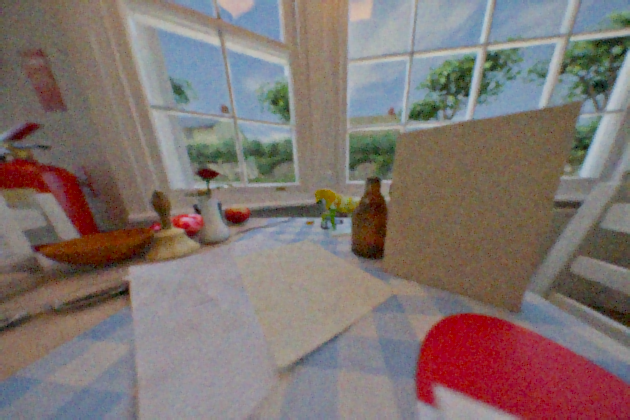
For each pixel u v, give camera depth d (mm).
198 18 553
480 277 170
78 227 490
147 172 566
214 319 157
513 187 146
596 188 306
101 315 167
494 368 112
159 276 227
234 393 101
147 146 564
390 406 95
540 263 762
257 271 238
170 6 519
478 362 115
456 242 176
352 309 165
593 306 865
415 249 201
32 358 127
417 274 204
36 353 131
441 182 177
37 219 397
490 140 151
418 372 110
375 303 173
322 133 813
